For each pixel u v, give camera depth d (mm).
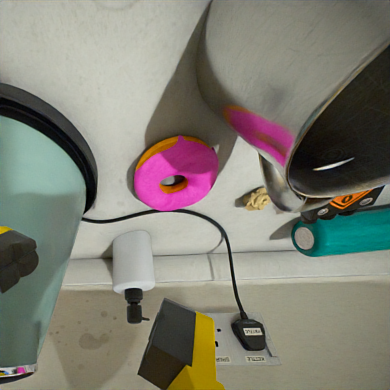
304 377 315
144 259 315
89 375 336
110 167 226
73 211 172
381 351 327
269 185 164
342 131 110
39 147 150
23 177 131
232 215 314
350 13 55
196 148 175
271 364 294
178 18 124
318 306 375
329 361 324
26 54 138
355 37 53
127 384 325
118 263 332
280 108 76
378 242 270
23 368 86
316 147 115
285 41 72
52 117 158
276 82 76
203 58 127
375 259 407
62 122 166
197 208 296
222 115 127
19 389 332
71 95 161
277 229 354
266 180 165
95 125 183
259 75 83
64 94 160
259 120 89
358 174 95
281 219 326
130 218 306
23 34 129
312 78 63
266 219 325
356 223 276
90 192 238
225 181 248
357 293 384
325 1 61
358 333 345
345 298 380
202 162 182
